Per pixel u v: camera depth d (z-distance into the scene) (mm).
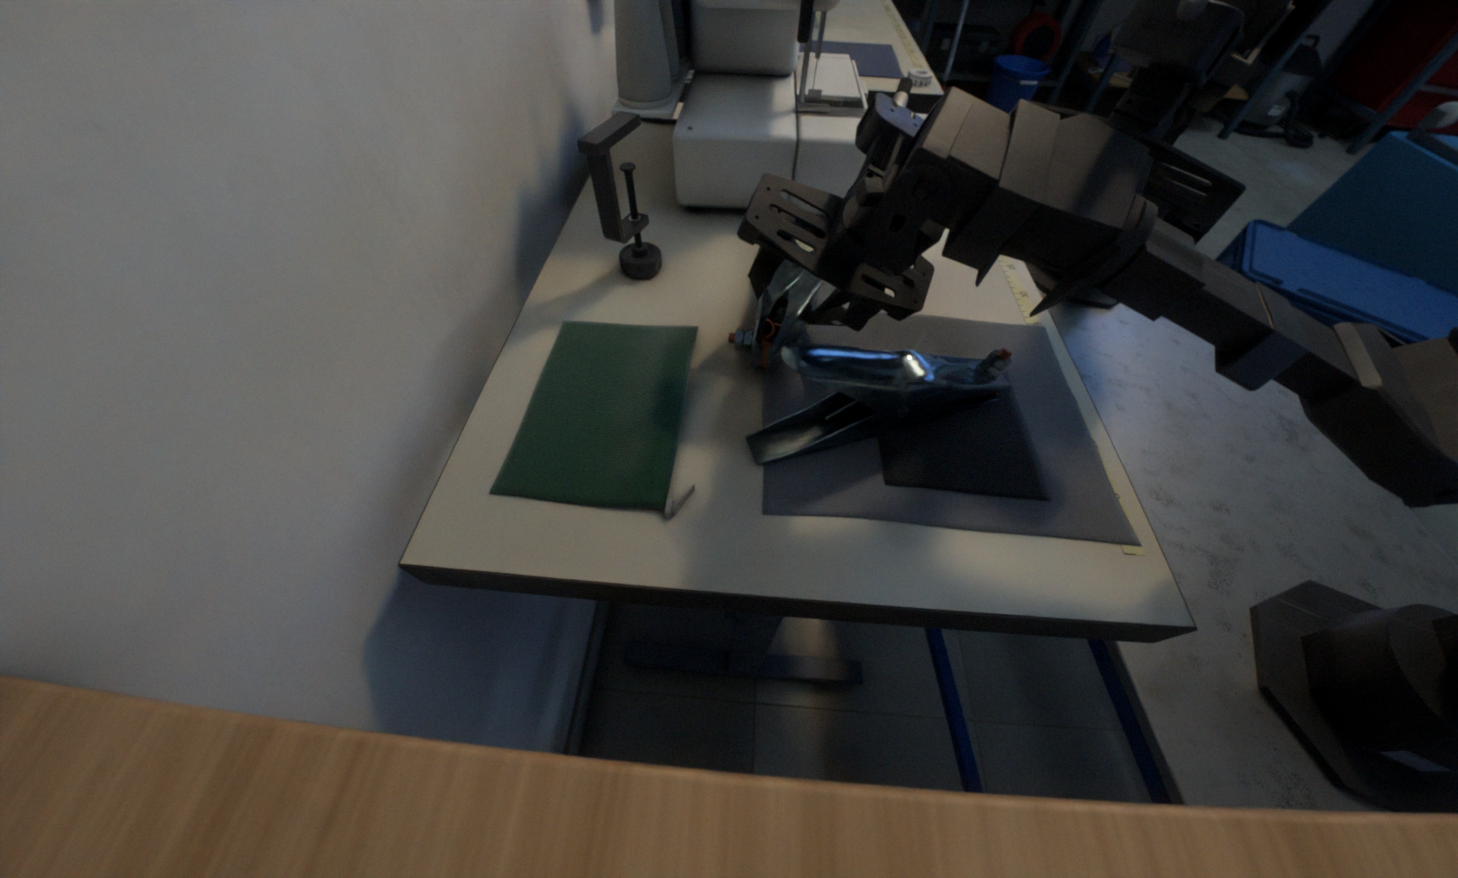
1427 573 474
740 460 372
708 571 321
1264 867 126
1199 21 204
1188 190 289
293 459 283
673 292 491
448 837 131
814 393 411
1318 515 515
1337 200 1635
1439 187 1372
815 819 135
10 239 156
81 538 184
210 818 132
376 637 363
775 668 943
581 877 127
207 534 235
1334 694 387
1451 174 1342
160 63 195
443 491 355
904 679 972
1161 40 214
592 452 373
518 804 136
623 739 910
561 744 819
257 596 265
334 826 132
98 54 174
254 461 258
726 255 529
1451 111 1345
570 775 140
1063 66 2568
